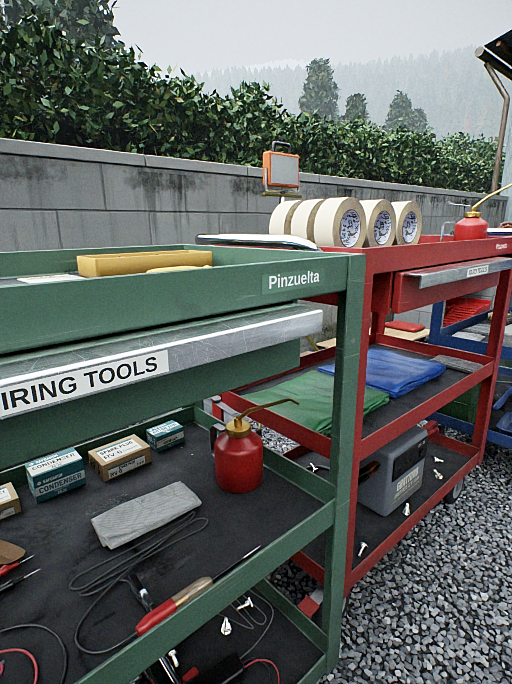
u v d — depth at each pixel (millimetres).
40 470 655
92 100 2804
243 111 3870
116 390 318
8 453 274
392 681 824
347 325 516
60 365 257
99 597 480
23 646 430
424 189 3444
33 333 275
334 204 841
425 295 793
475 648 887
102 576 513
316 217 859
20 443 278
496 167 4743
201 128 3914
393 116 42000
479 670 843
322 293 476
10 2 14900
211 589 451
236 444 661
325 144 4644
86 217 1675
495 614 963
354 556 933
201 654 722
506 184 4779
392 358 1278
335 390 590
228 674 661
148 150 3301
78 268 628
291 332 392
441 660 862
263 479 708
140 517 601
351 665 851
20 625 450
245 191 2193
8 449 274
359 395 707
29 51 2520
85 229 1682
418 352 1392
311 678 662
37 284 270
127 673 394
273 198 2338
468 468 1237
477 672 838
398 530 964
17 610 470
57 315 283
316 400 982
